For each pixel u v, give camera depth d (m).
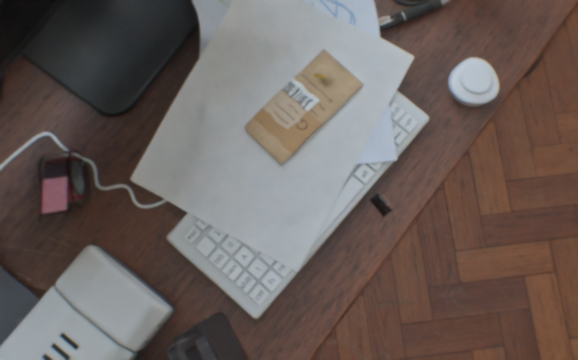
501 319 1.363
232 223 0.640
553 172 1.427
